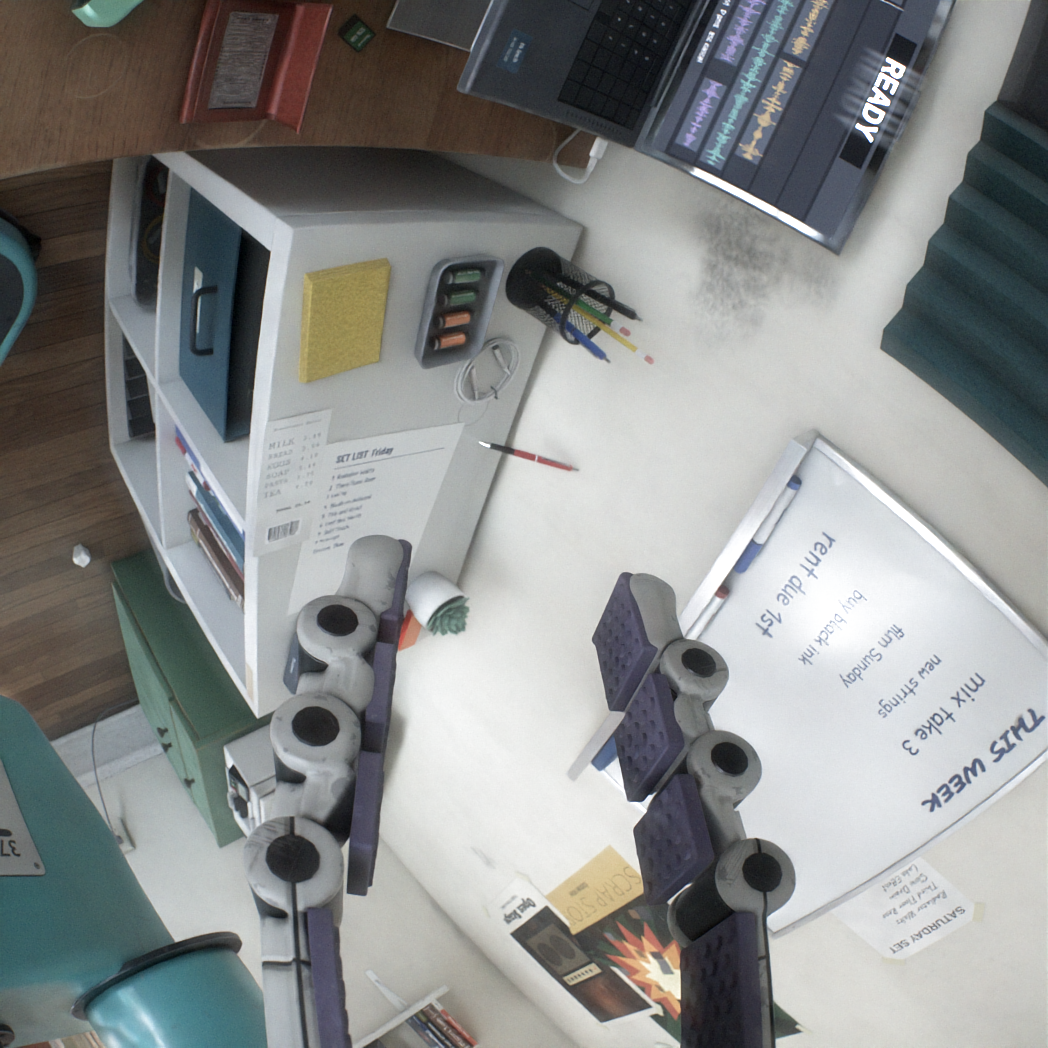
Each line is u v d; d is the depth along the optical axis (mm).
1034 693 527
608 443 872
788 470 635
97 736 1787
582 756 994
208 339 793
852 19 394
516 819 1313
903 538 612
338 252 561
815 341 632
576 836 1185
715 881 97
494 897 1516
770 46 446
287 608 867
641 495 859
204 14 326
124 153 373
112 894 358
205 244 730
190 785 1454
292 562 813
